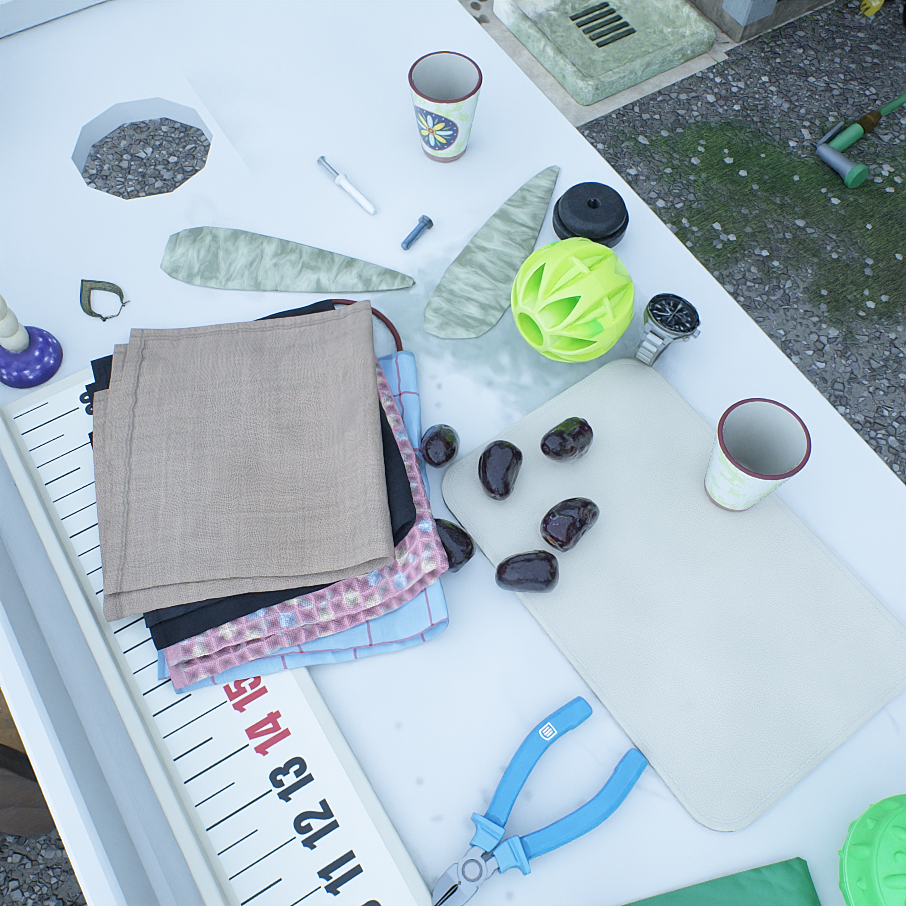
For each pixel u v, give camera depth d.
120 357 0.566
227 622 0.479
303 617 0.486
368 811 0.453
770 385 0.580
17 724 0.420
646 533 0.527
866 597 0.513
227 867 0.440
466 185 0.651
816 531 0.535
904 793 0.470
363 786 0.458
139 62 0.700
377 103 0.686
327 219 0.634
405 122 0.678
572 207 0.602
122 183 1.825
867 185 1.866
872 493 0.547
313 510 0.511
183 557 0.488
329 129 0.673
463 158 0.663
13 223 0.626
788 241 1.795
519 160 0.663
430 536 0.489
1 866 1.260
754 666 0.493
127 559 0.491
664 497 0.538
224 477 0.513
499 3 2.034
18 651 0.435
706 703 0.484
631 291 0.545
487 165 0.660
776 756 0.472
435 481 0.545
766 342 0.595
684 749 0.473
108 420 0.535
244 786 0.457
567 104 1.953
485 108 0.686
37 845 1.273
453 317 0.595
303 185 0.648
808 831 0.461
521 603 0.511
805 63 2.027
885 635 0.503
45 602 0.506
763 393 0.578
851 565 0.526
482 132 0.675
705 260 1.769
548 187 0.647
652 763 0.469
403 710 0.483
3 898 1.242
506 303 0.602
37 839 1.272
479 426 0.562
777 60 2.026
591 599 0.509
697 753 0.472
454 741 0.477
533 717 0.483
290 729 0.470
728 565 0.519
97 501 0.513
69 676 0.488
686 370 0.584
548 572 0.492
